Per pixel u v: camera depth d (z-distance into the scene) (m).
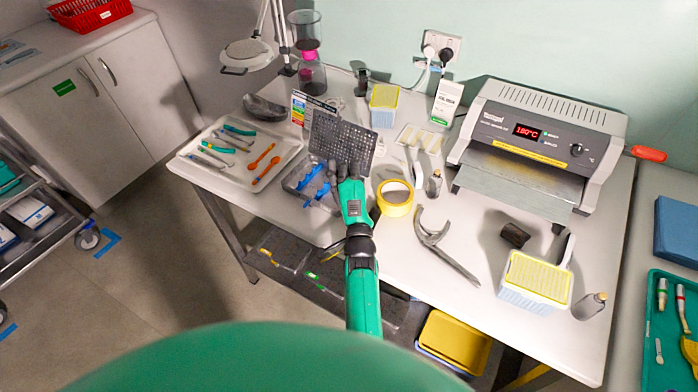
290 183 1.037
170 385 0.059
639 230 0.908
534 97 1.024
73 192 1.942
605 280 0.824
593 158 0.908
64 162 1.721
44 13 1.764
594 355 0.722
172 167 1.094
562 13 0.912
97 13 1.658
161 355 0.063
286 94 1.318
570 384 0.911
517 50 1.032
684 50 0.840
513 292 0.811
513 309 0.786
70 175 1.769
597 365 0.710
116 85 1.782
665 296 0.773
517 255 0.767
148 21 1.780
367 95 1.270
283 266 1.545
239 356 0.062
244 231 2.002
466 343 1.294
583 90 1.016
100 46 1.641
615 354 0.731
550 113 0.977
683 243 0.853
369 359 0.063
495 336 0.769
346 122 0.957
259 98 1.254
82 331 1.667
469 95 1.215
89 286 1.812
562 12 0.911
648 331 0.728
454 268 0.840
